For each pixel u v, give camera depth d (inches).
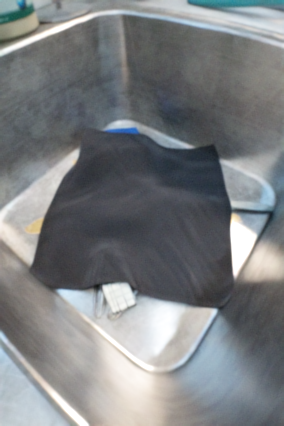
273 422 2.84
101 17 12.34
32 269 11.45
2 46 9.99
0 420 2.64
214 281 10.97
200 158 15.57
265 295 6.48
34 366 3.20
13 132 12.06
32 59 10.86
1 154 12.12
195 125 14.80
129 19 12.37
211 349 7.74
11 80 10.59
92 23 12.31
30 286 8.14
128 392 5.24
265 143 12.61
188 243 11.79
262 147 12.89
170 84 13.85
